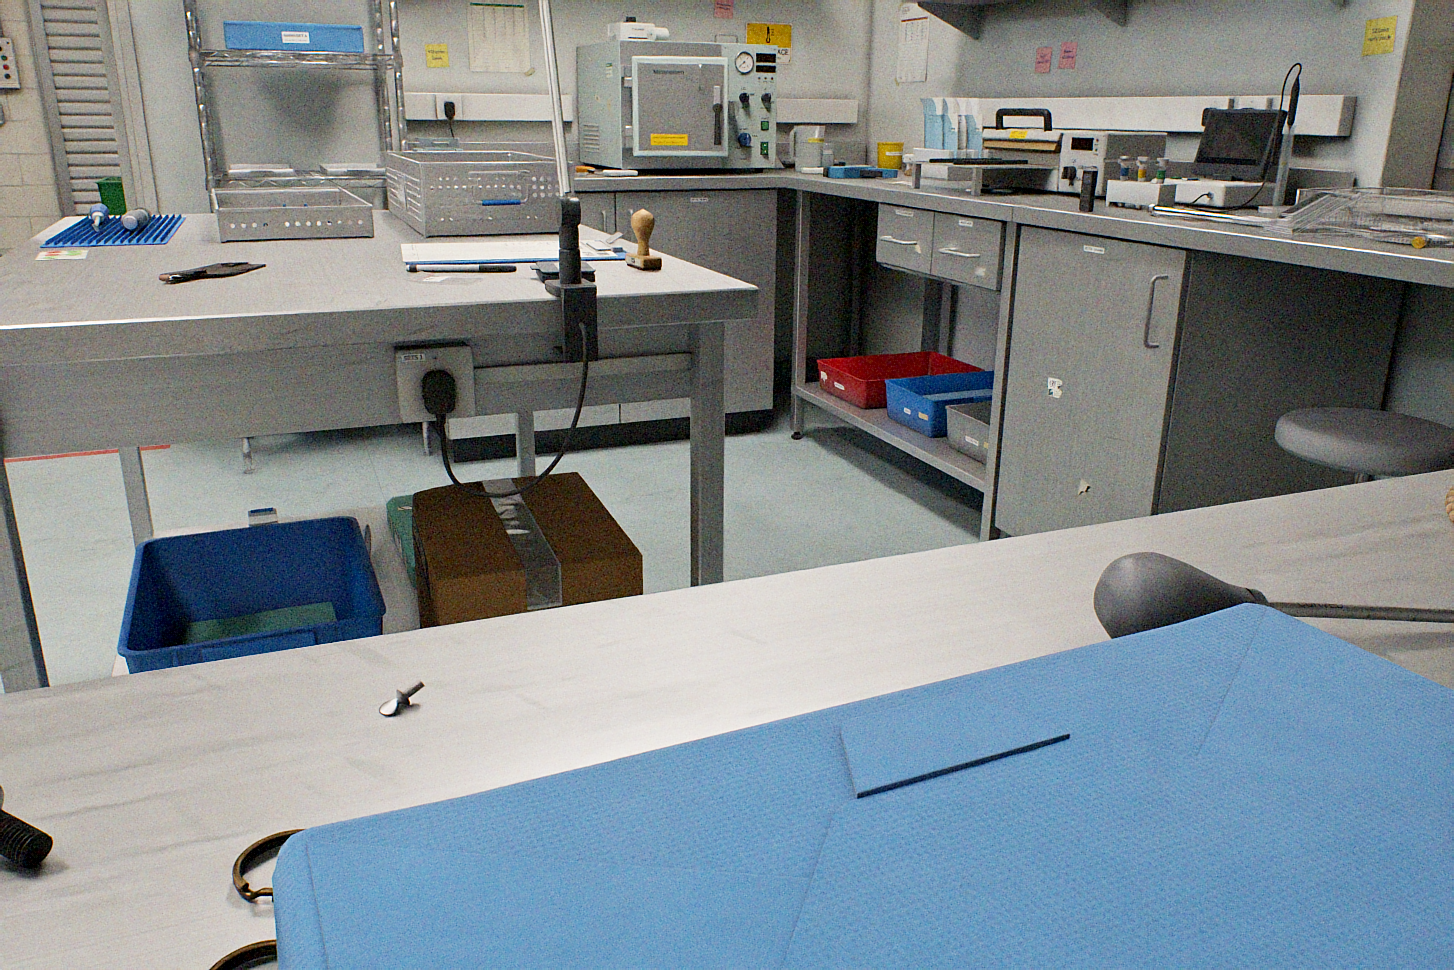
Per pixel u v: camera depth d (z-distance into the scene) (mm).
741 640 453
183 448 3858
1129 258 2357
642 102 3607
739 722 392
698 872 221
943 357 4017
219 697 405
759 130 3847
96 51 7295
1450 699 290
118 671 1752
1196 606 427
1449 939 204
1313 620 477
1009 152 3221
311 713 395
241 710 396
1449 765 260
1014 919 208
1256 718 280
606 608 481
